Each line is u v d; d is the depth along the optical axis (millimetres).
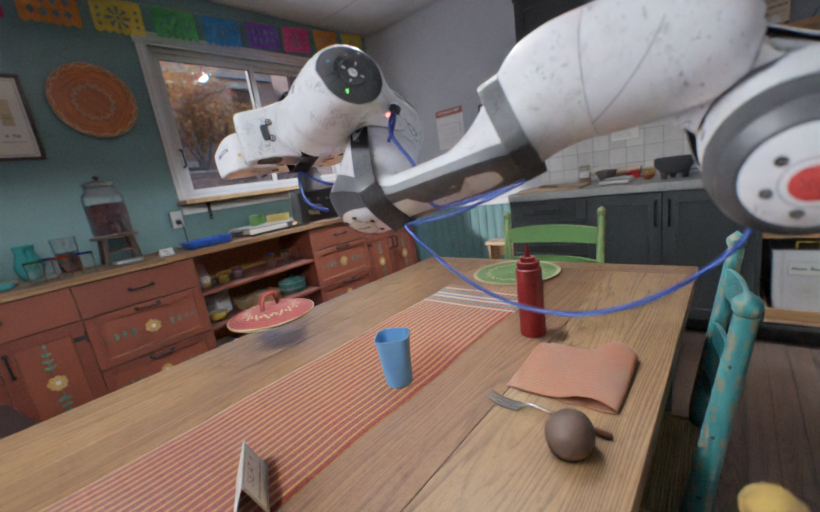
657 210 2107
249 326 869
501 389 645
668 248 2120
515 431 540
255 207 3096
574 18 302
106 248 2167
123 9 2260
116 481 556
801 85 220
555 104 314
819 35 274
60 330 1864
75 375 1920
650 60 270
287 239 3174
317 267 3014
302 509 461
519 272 790
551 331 830
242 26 2962
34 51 2093
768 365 1786
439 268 1518
